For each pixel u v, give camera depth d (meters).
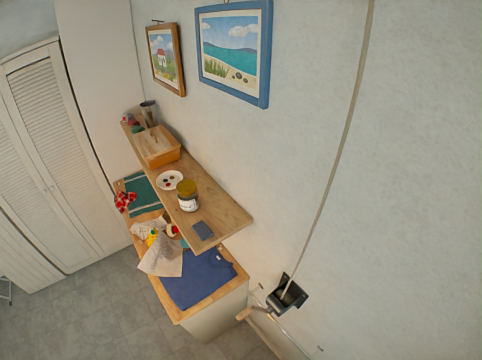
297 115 0.390
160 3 0.651
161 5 0.651
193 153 0.952
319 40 0.283
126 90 1.253
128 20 1.006
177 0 0.550
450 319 0.224
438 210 0.226
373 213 0.328
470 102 0.150
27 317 1.252
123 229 1.879
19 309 1.282
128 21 1.009
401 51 0.196
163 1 0.626
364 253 0.373
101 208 1.623
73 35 0.854
